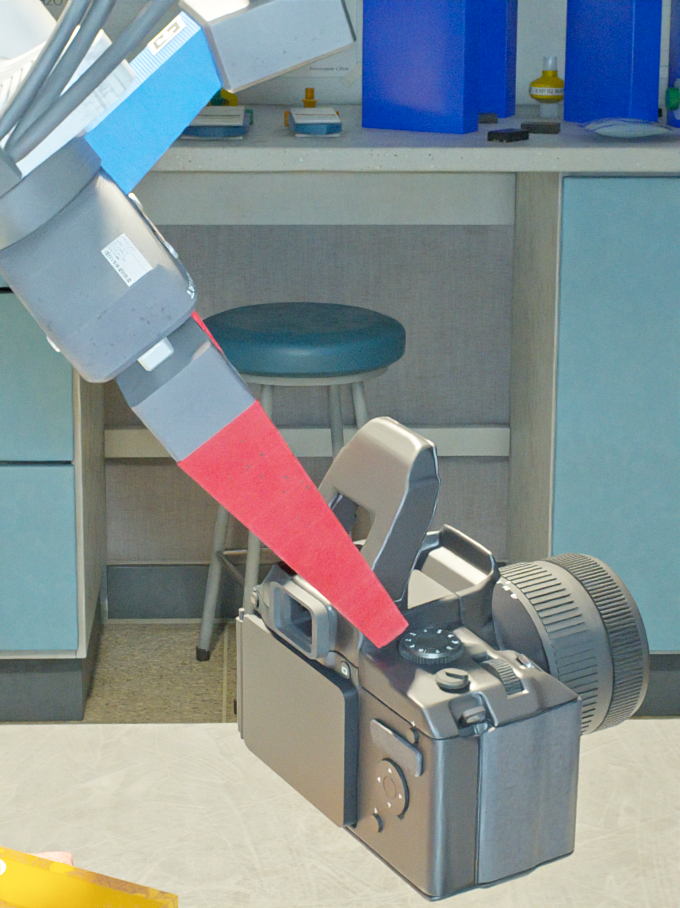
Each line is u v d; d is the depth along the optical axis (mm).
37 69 617
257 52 689
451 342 4051
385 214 3961
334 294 4022
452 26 3485
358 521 4124
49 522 3492
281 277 4011
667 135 3519
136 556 4123
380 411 4076
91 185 690
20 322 3416
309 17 690
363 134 3509
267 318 3672
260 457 692
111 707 3704
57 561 3508
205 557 4129
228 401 678
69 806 1073
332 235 3997
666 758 1135
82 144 692
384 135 3498
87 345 675
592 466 3504
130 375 692
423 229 4000
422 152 3357
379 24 3544
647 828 1053
